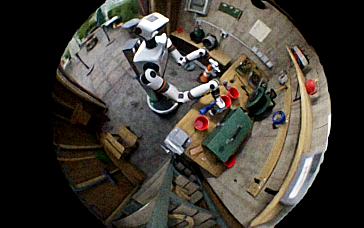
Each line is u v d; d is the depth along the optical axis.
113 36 2.051
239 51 1.134
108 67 1.706
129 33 2.050
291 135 0.315
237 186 0.438
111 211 0.276
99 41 1.965
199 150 0.700
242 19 0.628
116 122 1.470
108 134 0.980
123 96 1.599
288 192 0.054
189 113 0.785
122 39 2.004
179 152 0.589
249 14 0.480
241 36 0.890
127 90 1.637
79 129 0.810
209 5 0.651
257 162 0.461
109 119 1.456
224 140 0.599
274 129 0.506
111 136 0.983
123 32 2.125
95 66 1.663
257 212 0.153
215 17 0.842
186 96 0.710
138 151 1.422
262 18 0.398
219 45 1.290
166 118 1.618
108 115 1.469
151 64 0.504
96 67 1.660
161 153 1.472
